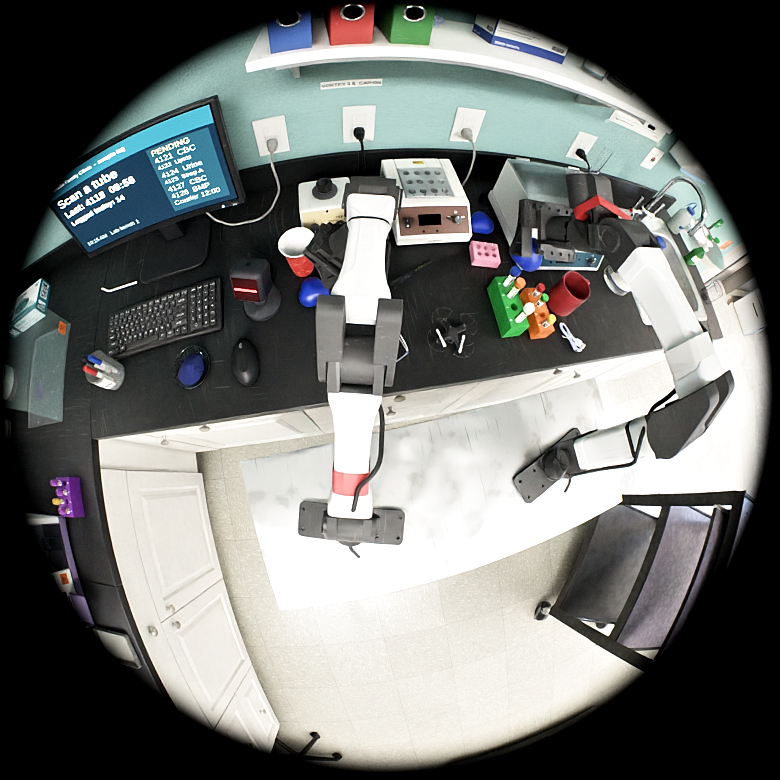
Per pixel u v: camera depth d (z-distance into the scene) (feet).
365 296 1.183
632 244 1.004
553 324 2.579
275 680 4.046
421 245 2.643
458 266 2.623
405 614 4.578
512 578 4.812
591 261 2.586
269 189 2.700
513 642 4.508
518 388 3.917
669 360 0.990
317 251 1.826
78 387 2.137
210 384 2.260
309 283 2.322
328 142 2.370
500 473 2.190
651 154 2.329
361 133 2.228
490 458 2.209
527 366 2.472
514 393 4.290
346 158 2.545
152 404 2.184
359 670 4.251
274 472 2.084
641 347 2.632
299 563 1.959
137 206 1.784
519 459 2.221
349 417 1.400
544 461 2.167
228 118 1.815
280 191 2.699
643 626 2.648
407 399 3.293
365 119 2.165
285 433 4.096
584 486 2.206
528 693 4.189
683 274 3.055
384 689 4.168
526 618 4.635
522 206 1.557
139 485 2.790
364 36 0.918
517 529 2.107
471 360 2.445
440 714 4.041
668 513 3.008
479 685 4.251
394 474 2.142
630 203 3.171
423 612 4.603
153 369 2.245
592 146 2.453
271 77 1.560
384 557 2.012
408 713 4.029
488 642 4.501
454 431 2.233
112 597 1.748
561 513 2.150
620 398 5.700
